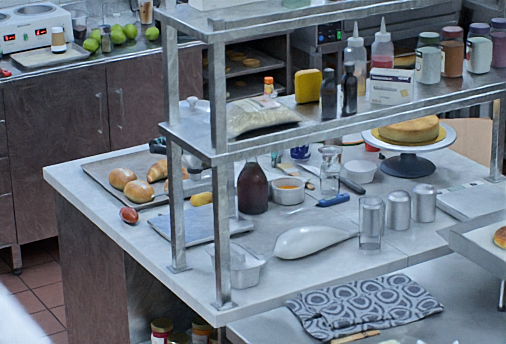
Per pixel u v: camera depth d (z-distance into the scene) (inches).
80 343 157.84
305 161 154.25
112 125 201.74
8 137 191.98
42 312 190.75
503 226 120.69
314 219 138.11
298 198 141.73
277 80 221.98
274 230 135.49
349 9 115.25
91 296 149.88
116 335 145.24
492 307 118.65
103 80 198.03
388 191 145.31
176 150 121.42
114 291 142.44
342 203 142.16
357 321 114.83
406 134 146.21
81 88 196.31
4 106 189.92
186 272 126.19
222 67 109.86
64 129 197.07
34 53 198.59
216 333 137.90
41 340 29.88
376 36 127.79
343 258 128.97
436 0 120.68
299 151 153.59
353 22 216.45
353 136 162.33
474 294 121.20
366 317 115.45
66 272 156.25
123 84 200.32
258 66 217.21
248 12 114.26
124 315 141.35
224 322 118.79
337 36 215.18
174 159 121.64
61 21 202.04
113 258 140.32
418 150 144.84
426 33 130.86
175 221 124.16
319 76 125.35
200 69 207.48
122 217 136.99
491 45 136.70
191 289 122.72
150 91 203.57
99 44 203.59
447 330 114.63
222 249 116.63
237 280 122.09
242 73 212.85
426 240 132.83
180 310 144.32
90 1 218.79
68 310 159.06
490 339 112.92
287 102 126.19
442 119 223.05
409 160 150.44
